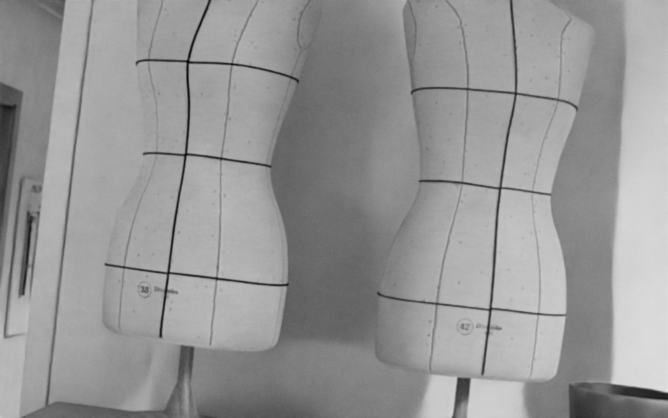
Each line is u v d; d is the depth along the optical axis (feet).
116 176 3.996
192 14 3.408
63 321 3.989
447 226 3.295
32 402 3.973
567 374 3.888
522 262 3.295
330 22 3.973
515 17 3.377
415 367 3.281
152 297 3.350
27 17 14.903
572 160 3.912
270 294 3.379
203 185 3.358
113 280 3.436
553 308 3.340
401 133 3.947
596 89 3.915
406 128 3.946
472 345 3.259
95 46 4.016
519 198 3.326
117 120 4.002
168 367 3.964
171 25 3.407
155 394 3.963
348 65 3.964
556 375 3.890
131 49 4.008
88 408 3.899
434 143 3.352
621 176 3.901
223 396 3.950
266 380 3.944
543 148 3.341
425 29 3.352
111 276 3.446
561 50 3.359
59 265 3.985
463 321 3.257
